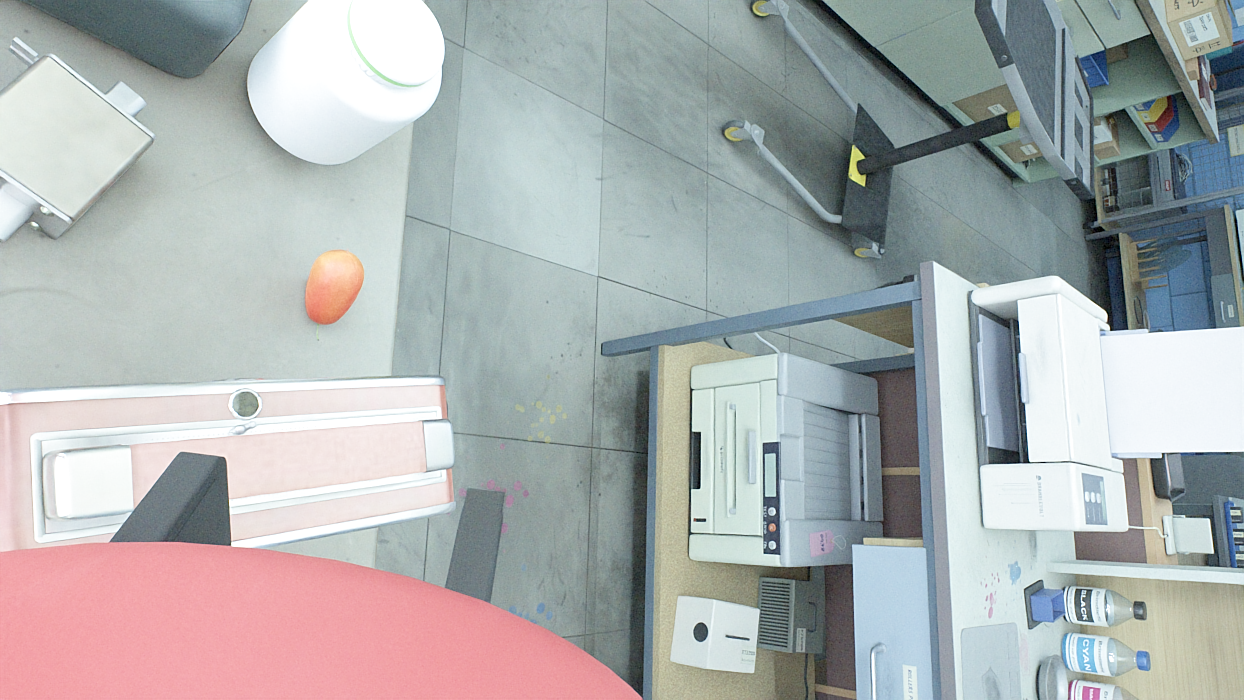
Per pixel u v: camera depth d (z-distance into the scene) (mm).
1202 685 1404
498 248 1633
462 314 1549
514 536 1574
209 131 361
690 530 1640
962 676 1138
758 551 1507
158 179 343
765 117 2449
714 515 1596
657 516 1607
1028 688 1318
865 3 2666
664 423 1638
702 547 1603
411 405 287
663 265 2008
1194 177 4659
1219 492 3602
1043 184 4549
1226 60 7355
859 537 1656
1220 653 1393
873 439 1753
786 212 2470
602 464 1771
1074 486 1164
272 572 51
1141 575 1349
